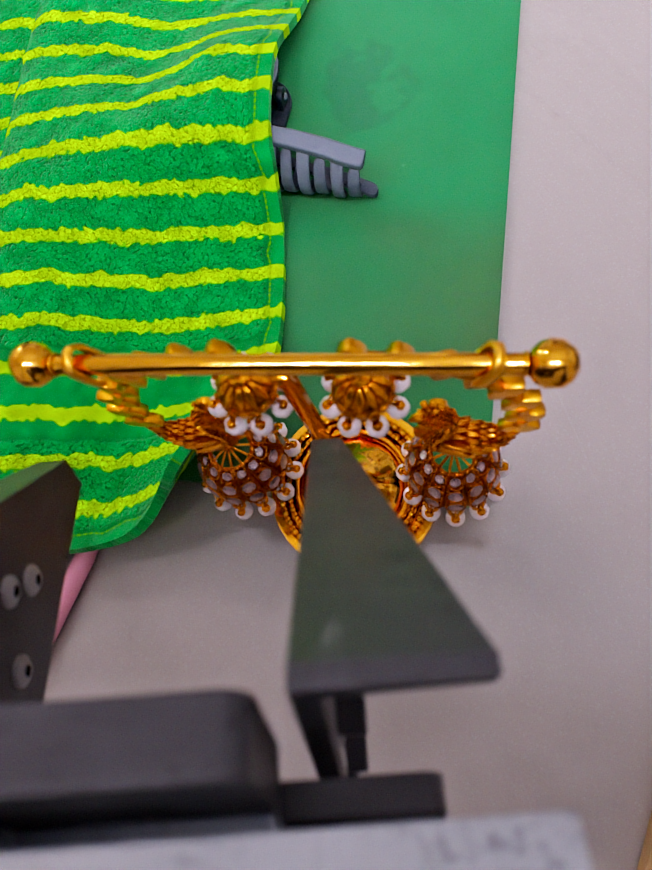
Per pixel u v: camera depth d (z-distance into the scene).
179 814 0.065
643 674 0.249
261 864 0.054
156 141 0.296
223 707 0.057
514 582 0.263
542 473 0.273
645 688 0.247
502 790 0.246
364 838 0.055
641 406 0.273
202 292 0.304
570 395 0.279
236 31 0.311
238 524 0.286
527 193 0.305
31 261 0.302
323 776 0.093
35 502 0.139
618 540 0.262
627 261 0.290
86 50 0.332
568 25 0.324
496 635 0.260
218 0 0.340
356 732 0.093
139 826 0.067
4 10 0.370
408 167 0.312
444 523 0.273
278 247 0.306
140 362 0.149
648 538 0.260
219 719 0.056
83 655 0.281
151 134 0.296
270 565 0.279
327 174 0.312
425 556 0.085
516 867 0.053
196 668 0.273
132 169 0.301
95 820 0.065
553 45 0.323
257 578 0.279
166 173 0.299
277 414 0.176
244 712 0.057
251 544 0.283
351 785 0.075
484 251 0.296
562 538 0.265
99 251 0.305
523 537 0.267
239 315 0.301
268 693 0.267
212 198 0.303
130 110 0.305
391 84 0.325
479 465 0.223
